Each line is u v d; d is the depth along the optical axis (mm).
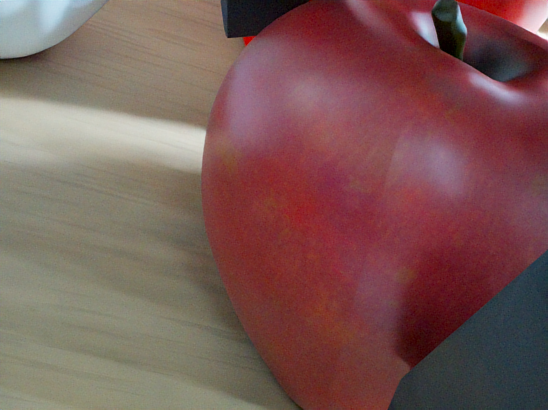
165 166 232
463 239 167
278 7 200
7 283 195
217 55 265
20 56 227
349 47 175
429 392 150
